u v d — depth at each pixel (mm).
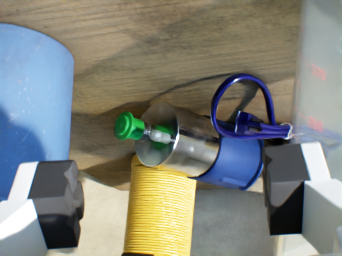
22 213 142
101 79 461
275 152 149
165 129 449
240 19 358
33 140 366
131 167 643
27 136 364
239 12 350
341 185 136
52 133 380
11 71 373
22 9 370
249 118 432
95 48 413
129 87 471
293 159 146
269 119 469
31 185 148
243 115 433
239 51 396
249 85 446
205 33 378
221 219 744
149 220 591
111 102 505
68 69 412
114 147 622
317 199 136
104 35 393
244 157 484
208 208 757
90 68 444
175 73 439
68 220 150
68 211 147
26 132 364
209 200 760
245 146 487
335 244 123
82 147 634
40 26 389
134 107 510
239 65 416
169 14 360
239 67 419
